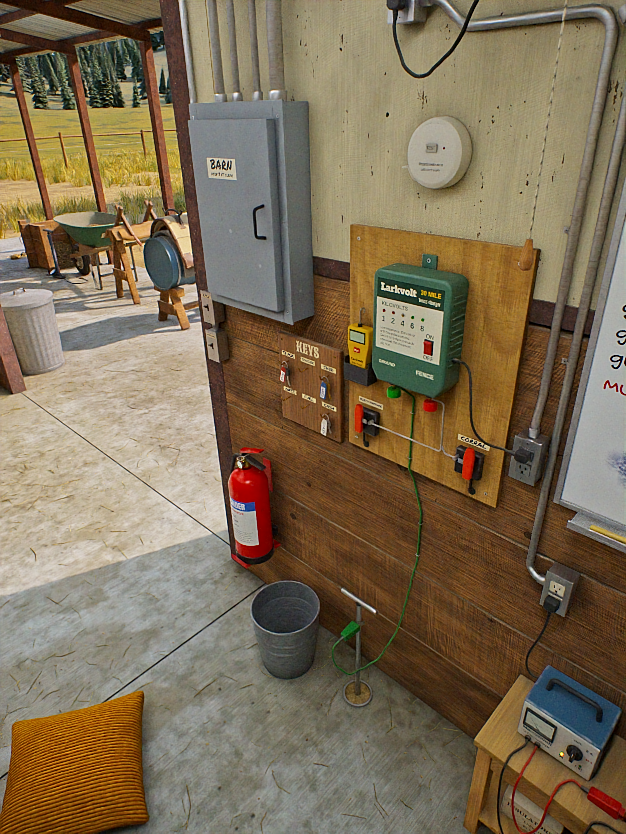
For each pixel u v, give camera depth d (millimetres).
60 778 1614
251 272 1560
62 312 5941
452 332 1231
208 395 4113
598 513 1214
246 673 2076
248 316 1845
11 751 1736
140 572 2547
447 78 1112
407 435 1515
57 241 7782
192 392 4164
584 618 1355
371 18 1176
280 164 1375
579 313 1082
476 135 1113
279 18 1288
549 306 1132
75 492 3101
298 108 1346
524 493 1345
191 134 1523
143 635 2240
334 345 1612
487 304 1209
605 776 1329
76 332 5383
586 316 1082
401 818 1640
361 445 1660
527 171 1071
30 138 8149
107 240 6560
